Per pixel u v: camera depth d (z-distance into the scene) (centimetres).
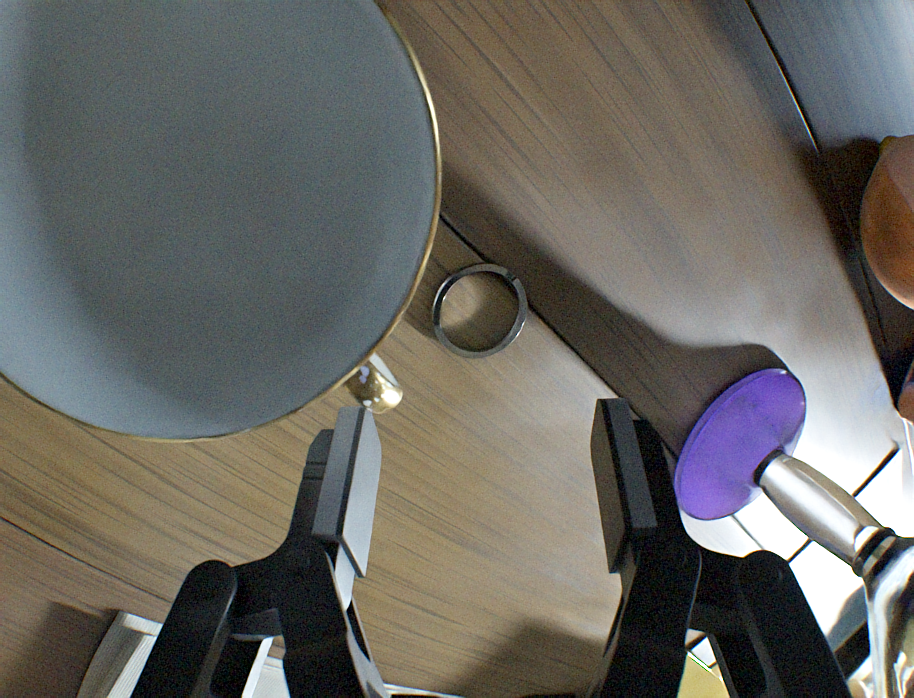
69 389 9.5
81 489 15.3
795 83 17.4
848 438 28.2
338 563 10.5
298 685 7.7
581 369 19.4
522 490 20.9
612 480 11.2
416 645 23.0
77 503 15.4
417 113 9.4
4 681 17.2
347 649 8.1
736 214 18.9
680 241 18.5
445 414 18.3
